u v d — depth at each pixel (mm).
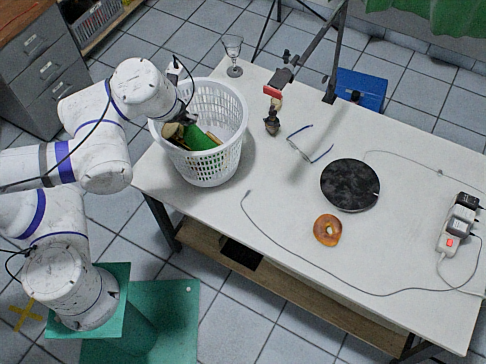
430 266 1324
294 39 2927
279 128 1608
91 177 825
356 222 1403
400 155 1538
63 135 2503
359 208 1386
